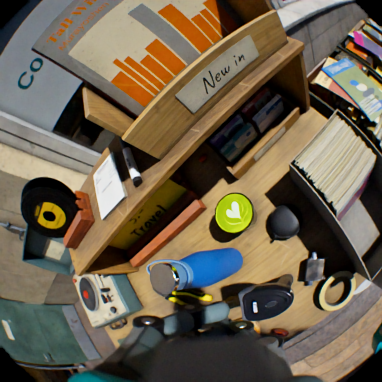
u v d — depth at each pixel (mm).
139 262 560
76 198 387
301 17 599
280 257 388
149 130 259
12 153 594
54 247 622
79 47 197
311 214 372
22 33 224
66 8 115
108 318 523
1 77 314
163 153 308
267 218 430
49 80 570
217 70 234
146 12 199
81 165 1012
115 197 347
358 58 359
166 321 70
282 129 425
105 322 531
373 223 263
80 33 177
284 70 343
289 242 386
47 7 204
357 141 248
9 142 573
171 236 532
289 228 365
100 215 378
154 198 498
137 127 245
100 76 256
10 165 552
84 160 1002
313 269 313
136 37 231
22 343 630
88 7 141
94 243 372
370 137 372
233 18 250
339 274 275
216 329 88
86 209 387
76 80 674
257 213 446
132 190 337
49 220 384
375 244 245
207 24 252
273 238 409
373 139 356
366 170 229
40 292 1374
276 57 244
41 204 315
